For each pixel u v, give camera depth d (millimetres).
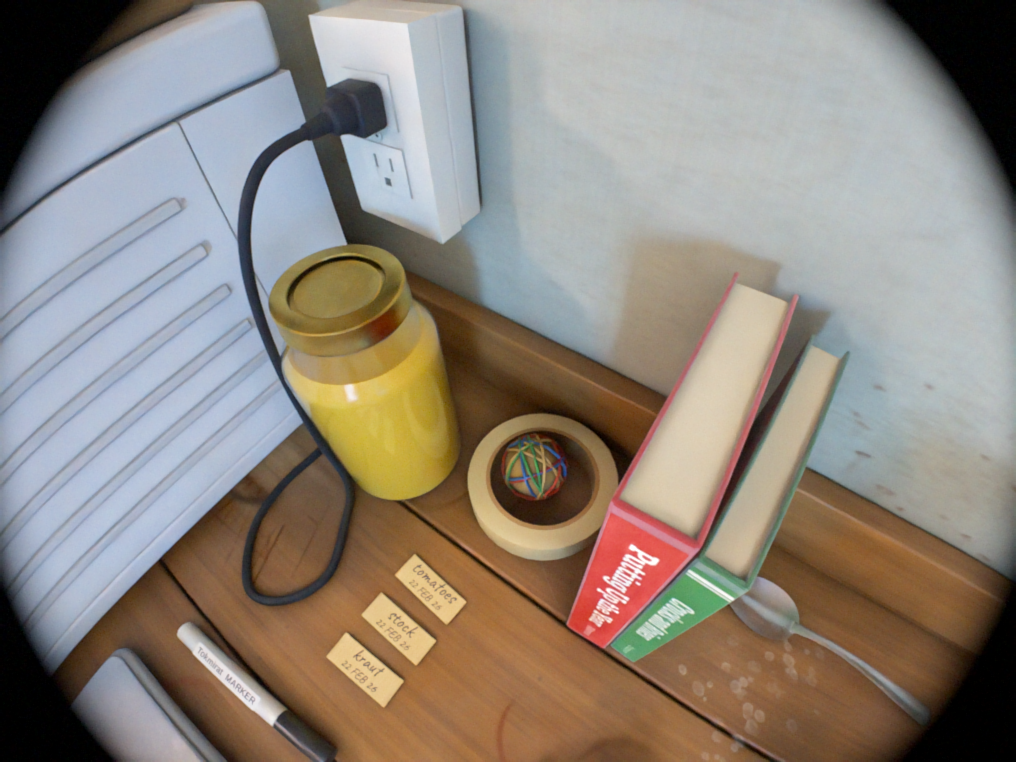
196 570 323
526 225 291
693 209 218
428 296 388
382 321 231
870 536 258
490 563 323
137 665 268
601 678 276
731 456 146
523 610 303
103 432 245
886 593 281
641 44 180
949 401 196
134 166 201
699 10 158
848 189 170
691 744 251
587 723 261
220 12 201
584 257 280
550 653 286
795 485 153
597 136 222
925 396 203
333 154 361
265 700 261
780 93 162
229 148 237
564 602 305
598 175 237
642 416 318
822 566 306
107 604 289
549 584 313
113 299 221
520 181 270
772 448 165
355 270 252
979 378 180
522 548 309
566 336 342
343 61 223
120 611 303
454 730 261
